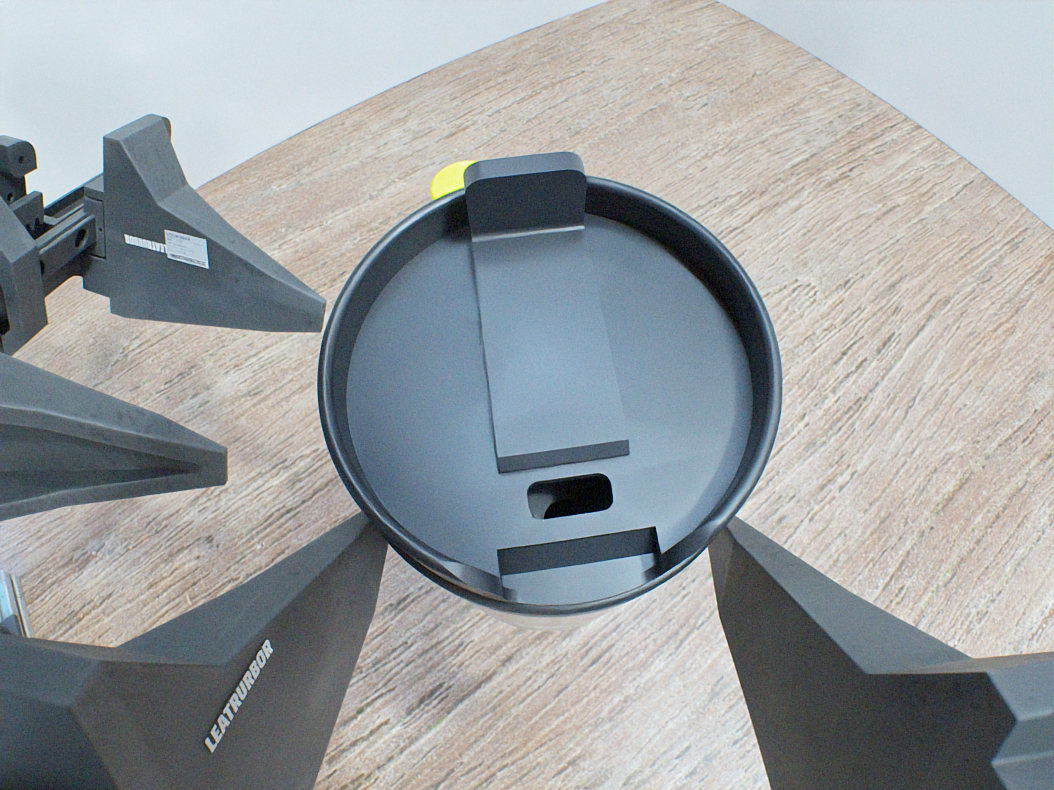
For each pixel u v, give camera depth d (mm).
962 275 488
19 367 103
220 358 485
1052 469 394
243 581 394
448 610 380
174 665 59
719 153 571
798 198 538
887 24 550
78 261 170
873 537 384
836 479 407
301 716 87
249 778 72
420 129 612
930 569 370
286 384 469
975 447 409
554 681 356
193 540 409
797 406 436
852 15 579
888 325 466
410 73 654
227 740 68
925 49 530
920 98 571
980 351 449
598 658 361
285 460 437
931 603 359
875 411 430
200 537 410
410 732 344
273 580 90
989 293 477
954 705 51
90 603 387
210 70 515
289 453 440
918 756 55
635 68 648
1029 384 431
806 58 656
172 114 522
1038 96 454
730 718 338
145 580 395
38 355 503
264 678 77
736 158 567
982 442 411
